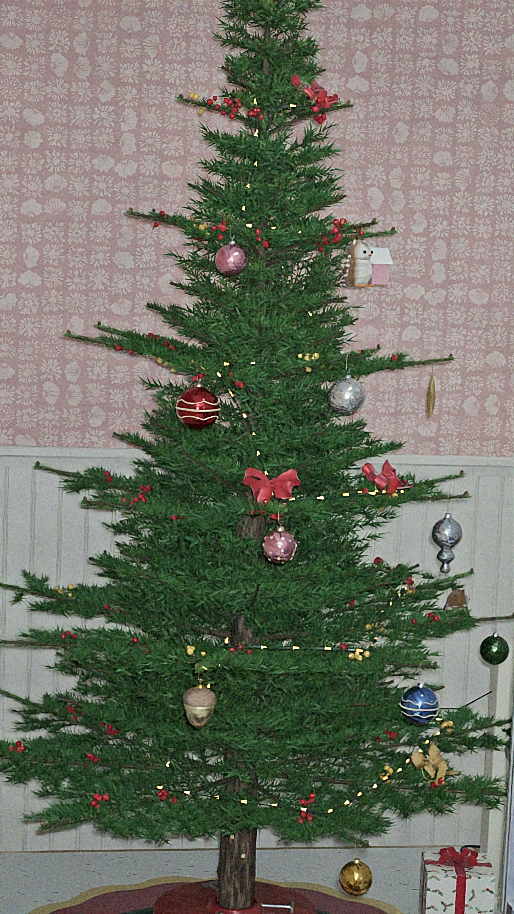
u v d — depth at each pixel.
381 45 4.162
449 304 4.275
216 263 3.130
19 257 4.101
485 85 4.214
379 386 4.276
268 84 3.254
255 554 3.288
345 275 3.199
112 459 4.186
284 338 3.266
